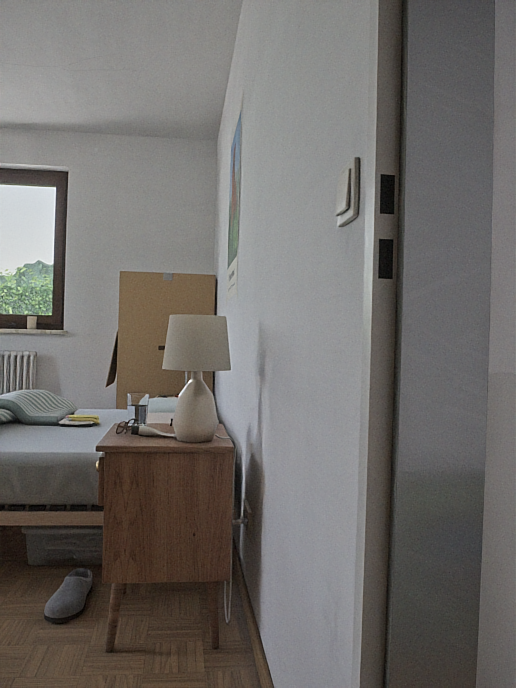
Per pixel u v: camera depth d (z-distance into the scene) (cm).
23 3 269.9
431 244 69.1
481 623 86.2
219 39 300.4
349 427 80.2
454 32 69.4
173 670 152.2
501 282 91.5
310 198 109.2
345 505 81.0
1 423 263.8
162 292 393.7
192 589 203.5
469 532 69.9
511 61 91.6
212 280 397.8
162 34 296.6
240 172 252.6
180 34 296.3
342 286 85.7
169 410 285.4
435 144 69.1
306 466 106.5
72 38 302.1
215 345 163.7
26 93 372.6
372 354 70.3
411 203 68.8
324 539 92.0
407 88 68.7
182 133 440.8
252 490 182.7
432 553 69.4
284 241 136.5
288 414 125.6
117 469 158.9
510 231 91.7
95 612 183.6
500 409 90.5
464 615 69.9
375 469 70.4
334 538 86.1
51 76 347.5
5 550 234.3
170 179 450.7
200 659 158.1
